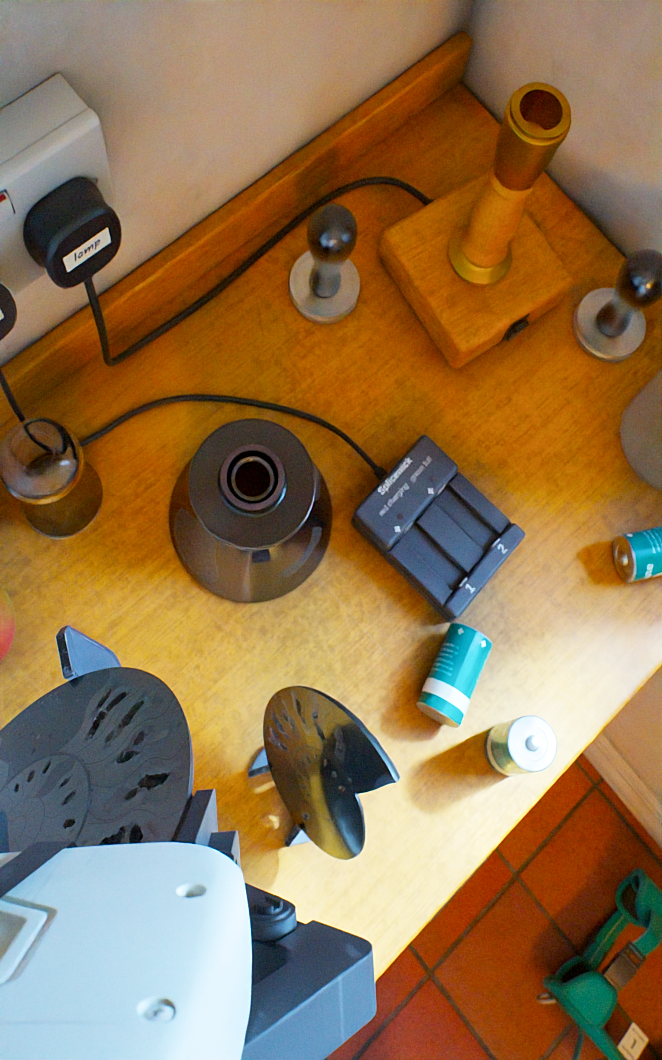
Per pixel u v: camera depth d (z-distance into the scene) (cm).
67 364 66.3
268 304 71.3
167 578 64.1
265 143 66.5
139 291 66.0
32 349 63.4
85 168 48.2
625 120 68.6
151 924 15.1
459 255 68.9
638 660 65.6
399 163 76.4
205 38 53.2
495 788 62.0
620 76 66.6
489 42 75.3
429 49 74.2
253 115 62.7
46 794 27.9
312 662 63.3
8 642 57.9
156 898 16.0
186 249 66.9
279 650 63.3
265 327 70.7
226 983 14.4
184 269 68.3
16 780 29.2
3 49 43.4
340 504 66.9
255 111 62.6
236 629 63.5
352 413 69.2
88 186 48.3
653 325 74.0
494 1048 138.8
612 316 70.3
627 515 68.9
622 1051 133.8
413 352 71.3
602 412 71.3
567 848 148.4
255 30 56.1
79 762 28.2
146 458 66.5
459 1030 139.0
